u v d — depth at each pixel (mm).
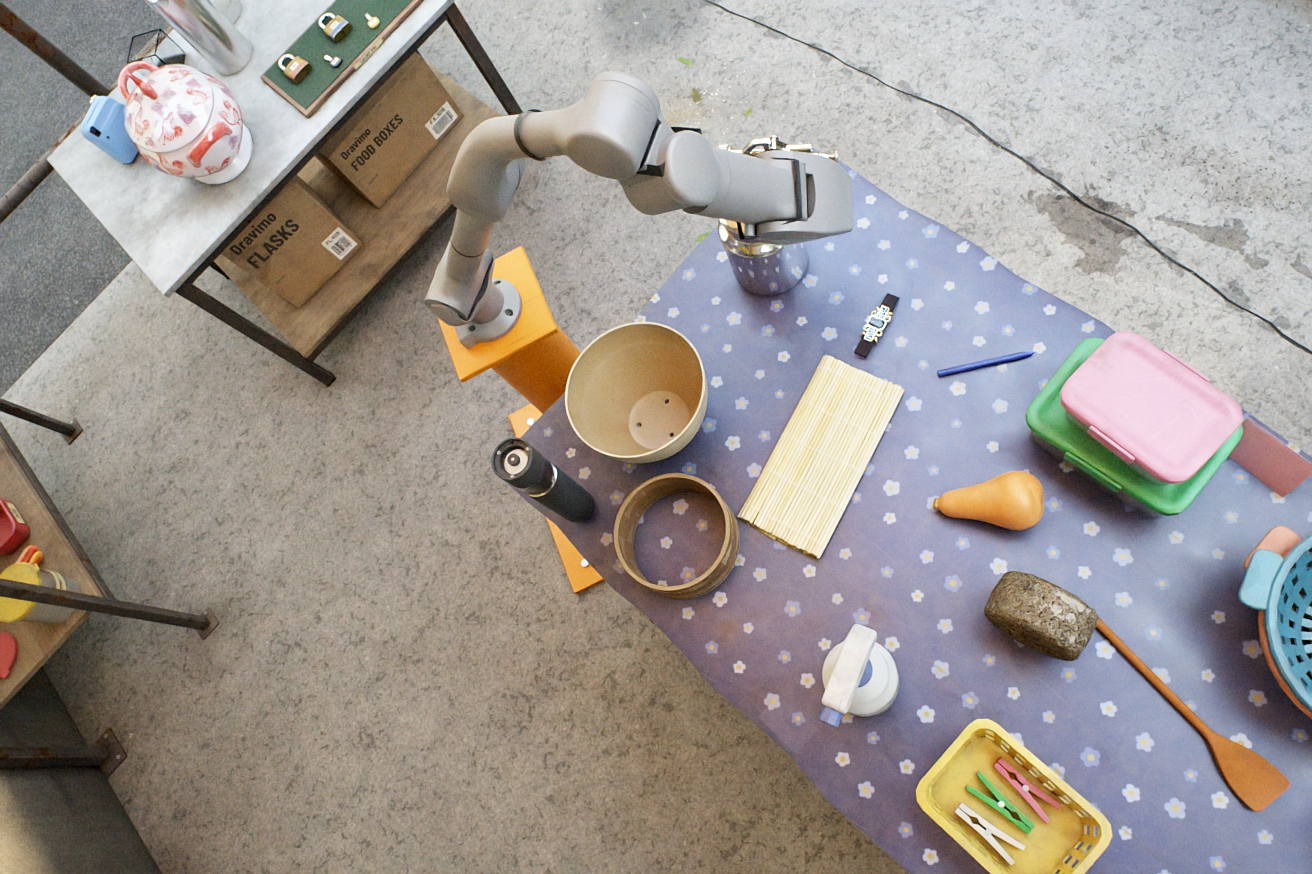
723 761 1761
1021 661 976
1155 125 1932
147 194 1910
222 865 1980
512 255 1378
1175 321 1789
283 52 1917
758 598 1077
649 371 1178
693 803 1751
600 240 2233
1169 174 1889
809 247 1207
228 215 1821
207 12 1836
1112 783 915
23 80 3129
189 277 1840
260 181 1827
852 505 1081
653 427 1180
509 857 1815
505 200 914
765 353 1175
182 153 1733
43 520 2022
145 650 2218
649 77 2356
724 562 1055
